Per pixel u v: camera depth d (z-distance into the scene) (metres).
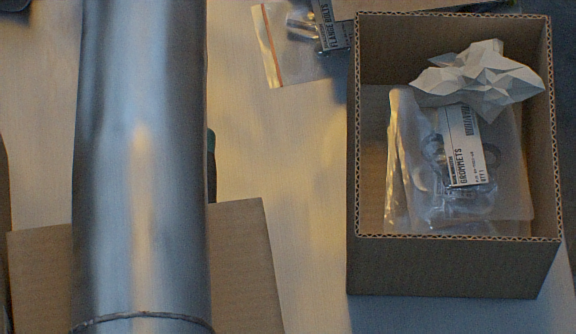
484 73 1.323
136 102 1.239
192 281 1.192
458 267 1.332
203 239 1.220
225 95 1.471
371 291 1.384
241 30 1.499
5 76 1.475
